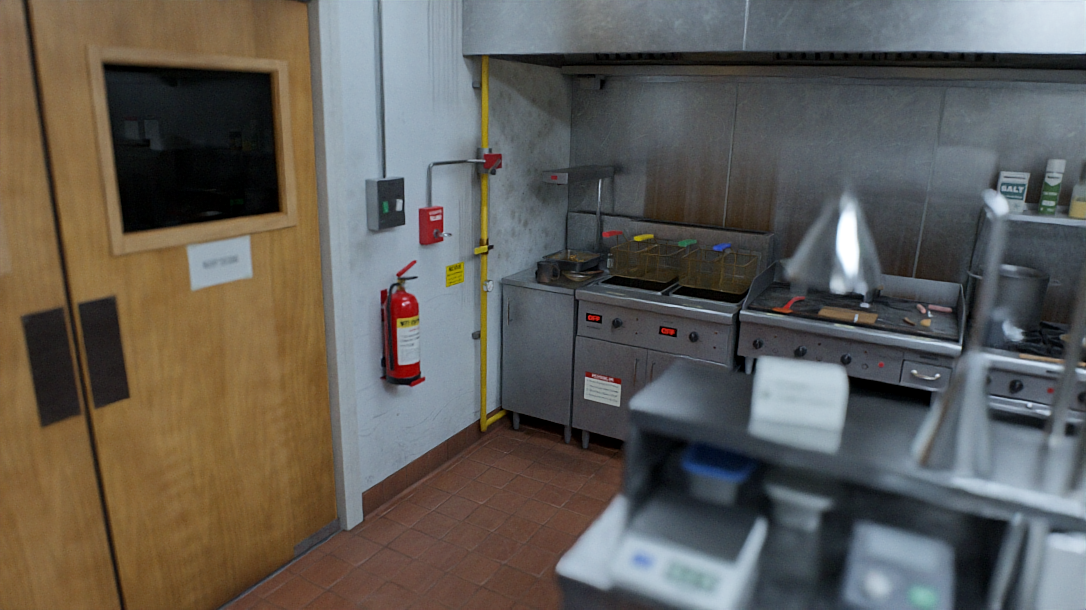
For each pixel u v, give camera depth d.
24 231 1.735
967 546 1.198
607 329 3.471
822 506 1.317
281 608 2.498
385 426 3.106
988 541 1.177
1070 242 3.033
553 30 2.918
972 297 3.275
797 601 1.053
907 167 3.369
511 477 3.461
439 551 2.859
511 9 2.989
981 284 3.039
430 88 3.010
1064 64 2.872
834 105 3.466
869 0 2.334
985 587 1.090
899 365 2.893
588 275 3.804
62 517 1.929
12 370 1.760
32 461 1.836
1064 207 3.016
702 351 3.252
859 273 1.132
